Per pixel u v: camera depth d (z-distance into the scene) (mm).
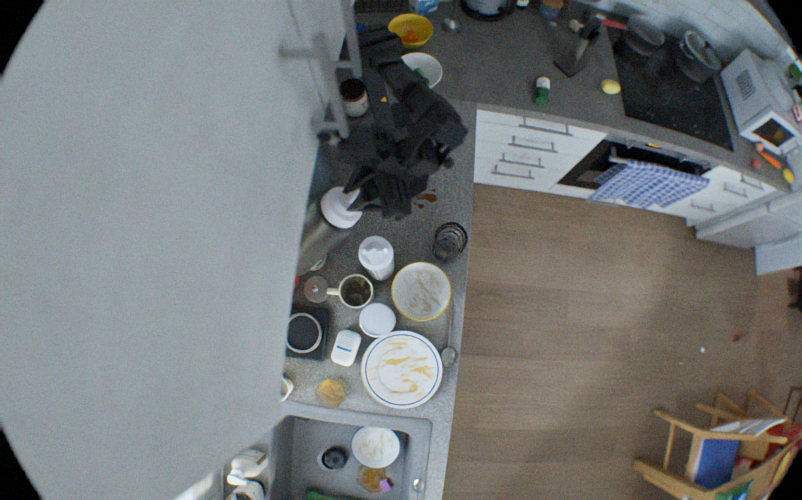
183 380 193
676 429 1713
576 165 1471
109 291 129
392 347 906
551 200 1969
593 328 1835
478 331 1829
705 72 1049
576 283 1882
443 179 1016
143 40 120
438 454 875
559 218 1950
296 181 383
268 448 866
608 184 1451
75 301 107
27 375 75
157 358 166
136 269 148
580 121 1067
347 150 425
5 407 55
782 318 1840
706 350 1807
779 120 857
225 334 250
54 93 79
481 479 1678
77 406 102
